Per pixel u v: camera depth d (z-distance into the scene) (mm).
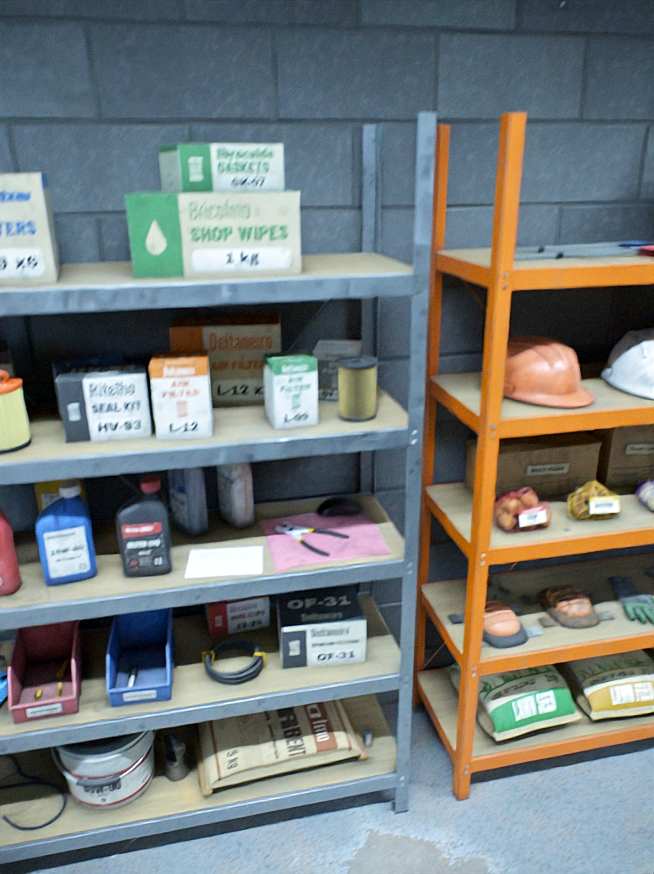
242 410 1698
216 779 1852
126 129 1612
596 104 1827
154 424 1611
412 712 2357
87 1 1510
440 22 1676
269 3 1586
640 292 2048
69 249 1674
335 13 1621
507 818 1970
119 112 1597
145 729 1704
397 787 1953
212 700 1738
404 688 1832
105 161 1626
